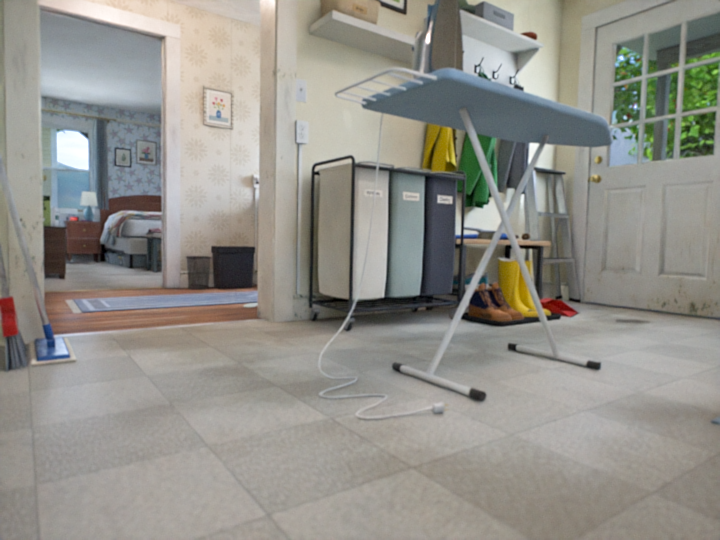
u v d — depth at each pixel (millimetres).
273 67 2473
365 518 774
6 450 985
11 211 1694
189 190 4095
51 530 724
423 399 1360
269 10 2502
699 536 746
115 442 1034
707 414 1290
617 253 3485
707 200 3030
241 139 4324
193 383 1459
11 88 1846
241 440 1059
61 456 964
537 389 1477
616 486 894
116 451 992
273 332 2268
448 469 946
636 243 3376
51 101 7152
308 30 2560
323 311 2703
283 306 2558
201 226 4171
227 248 4046
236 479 888
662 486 898
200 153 4127
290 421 1175
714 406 1356
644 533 750
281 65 2467
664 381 1596
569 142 1934
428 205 2580
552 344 1812
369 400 1341
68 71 5949
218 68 4169
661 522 781
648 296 3314
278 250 2521
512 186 3414
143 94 6855
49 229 4539
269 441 1057
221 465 941
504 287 2898
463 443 1070
